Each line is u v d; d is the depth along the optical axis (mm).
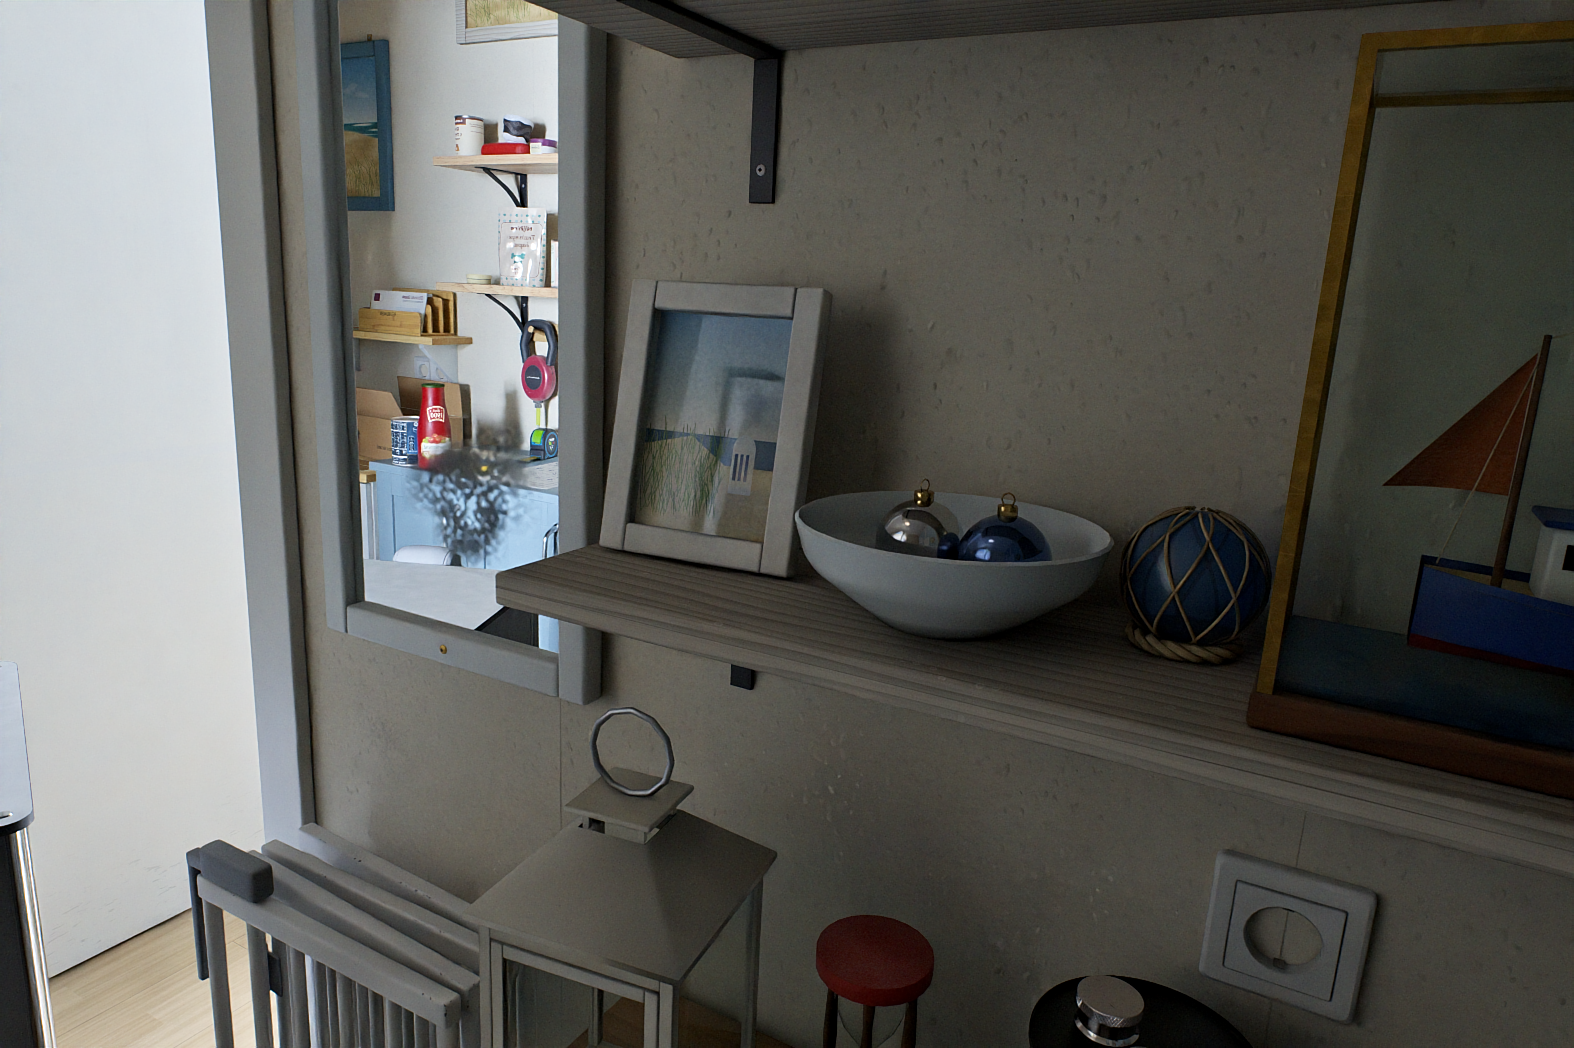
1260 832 567
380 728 936
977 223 586
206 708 2098
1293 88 499
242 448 940
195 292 1950
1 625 1747
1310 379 389
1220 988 593
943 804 662
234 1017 1844
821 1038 745
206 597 2061
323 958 793
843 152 619
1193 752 410
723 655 517
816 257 640
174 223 1897
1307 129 499
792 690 705
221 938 882
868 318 630
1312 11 489
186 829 2099
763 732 723
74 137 1732
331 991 857
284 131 862
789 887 736
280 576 945
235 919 2120
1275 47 499
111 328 1829
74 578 1838
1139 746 420
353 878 874
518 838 870
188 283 1936
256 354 906
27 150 1675
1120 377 562
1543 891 505
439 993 740
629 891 556
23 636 1779
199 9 1877
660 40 614
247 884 825
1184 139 526
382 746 940
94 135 1758
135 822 2003
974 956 671
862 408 642
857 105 610
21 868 866
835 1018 649
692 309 621
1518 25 340
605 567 609
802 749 709
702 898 573
